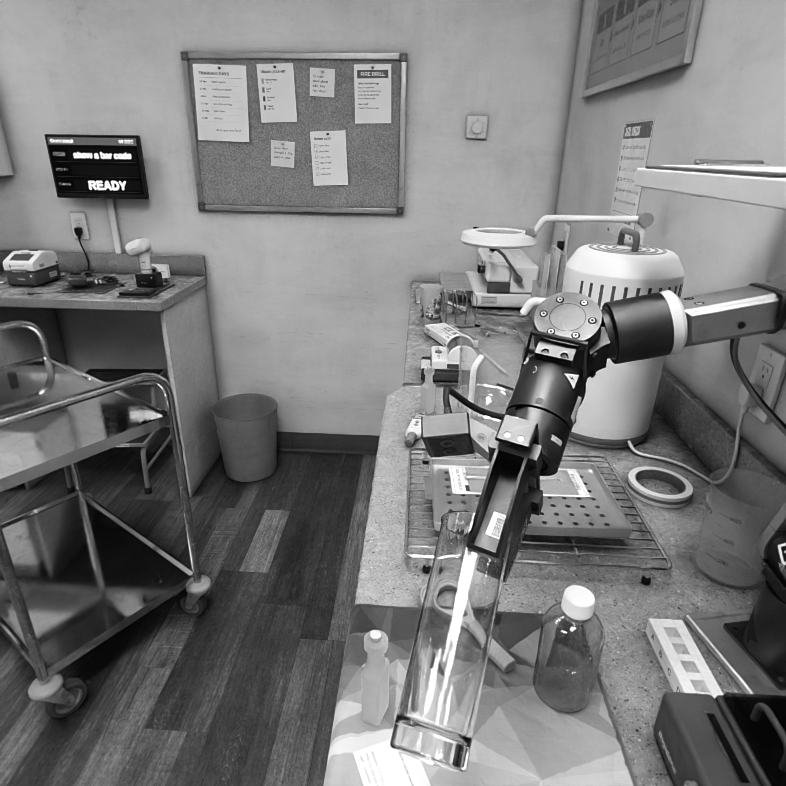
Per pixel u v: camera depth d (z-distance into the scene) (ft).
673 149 4.184
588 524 2.697
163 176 7.896
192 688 5.307
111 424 4.982
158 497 8.199
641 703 1.943
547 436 1.476
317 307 8.523
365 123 7.419
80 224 8.201
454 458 3.480
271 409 8.908
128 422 5.023
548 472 1.547
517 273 6.528
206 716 5.048
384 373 8.889
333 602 6.342
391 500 3.052
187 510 5.544
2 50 7.384
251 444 8.322
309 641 5.834
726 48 3.497
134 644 5.768
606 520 2.729
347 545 7.260
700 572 2.559
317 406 9.195
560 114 7.287
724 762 1.556
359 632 2.203
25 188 8.078
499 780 1.694
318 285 8.386
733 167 2.287
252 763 4.667
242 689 5.305
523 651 2.136
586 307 1.605
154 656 5.635
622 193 5.192
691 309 1.576
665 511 2.993
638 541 2.758
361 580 2.485
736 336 1.588
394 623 2.254
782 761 1.506
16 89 7.562
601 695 1.967
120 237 8.278
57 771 4.586
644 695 1.972
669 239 4.196
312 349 8.801
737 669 2.038
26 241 8.388
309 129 7.498
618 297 3.225
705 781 1.513
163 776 4.561
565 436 1.514
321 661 5.607
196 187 7.860
